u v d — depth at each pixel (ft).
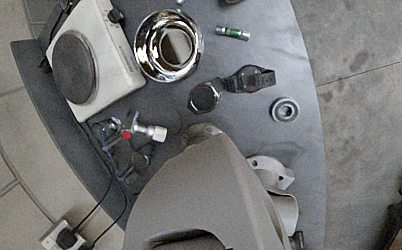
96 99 0.966
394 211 3.489
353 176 3.795
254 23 0.717
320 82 3.149
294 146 0.935
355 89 2.940
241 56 0.806
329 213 4.589
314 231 1.214
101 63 0.836
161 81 0.816
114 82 0.867
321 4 2.468
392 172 3.328
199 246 0.189
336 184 4.063
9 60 0.919
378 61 2.505
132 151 1.303
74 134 1.409
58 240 0.888
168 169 0.364
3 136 0.836
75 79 0.885
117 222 1.548
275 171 0.965
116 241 1.499
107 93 0.917
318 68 3.043
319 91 3.235
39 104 1.132
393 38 2.162
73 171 1.335
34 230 0.855
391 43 2.226
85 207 1.348
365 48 2.513
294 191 1.079
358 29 2.410
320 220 1.138
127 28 0.893
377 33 2.278
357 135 3.327
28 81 1.052
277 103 0.815
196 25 0.673
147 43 0.842
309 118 0.839
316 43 2.843
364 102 2.972
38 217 0.926
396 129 2.884
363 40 2.463
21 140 0.973
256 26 0.721
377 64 2.539
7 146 0.853
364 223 4.368
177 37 0.827
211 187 0.230
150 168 1.383
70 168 1.337
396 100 2.644
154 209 0.267
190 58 0.860
